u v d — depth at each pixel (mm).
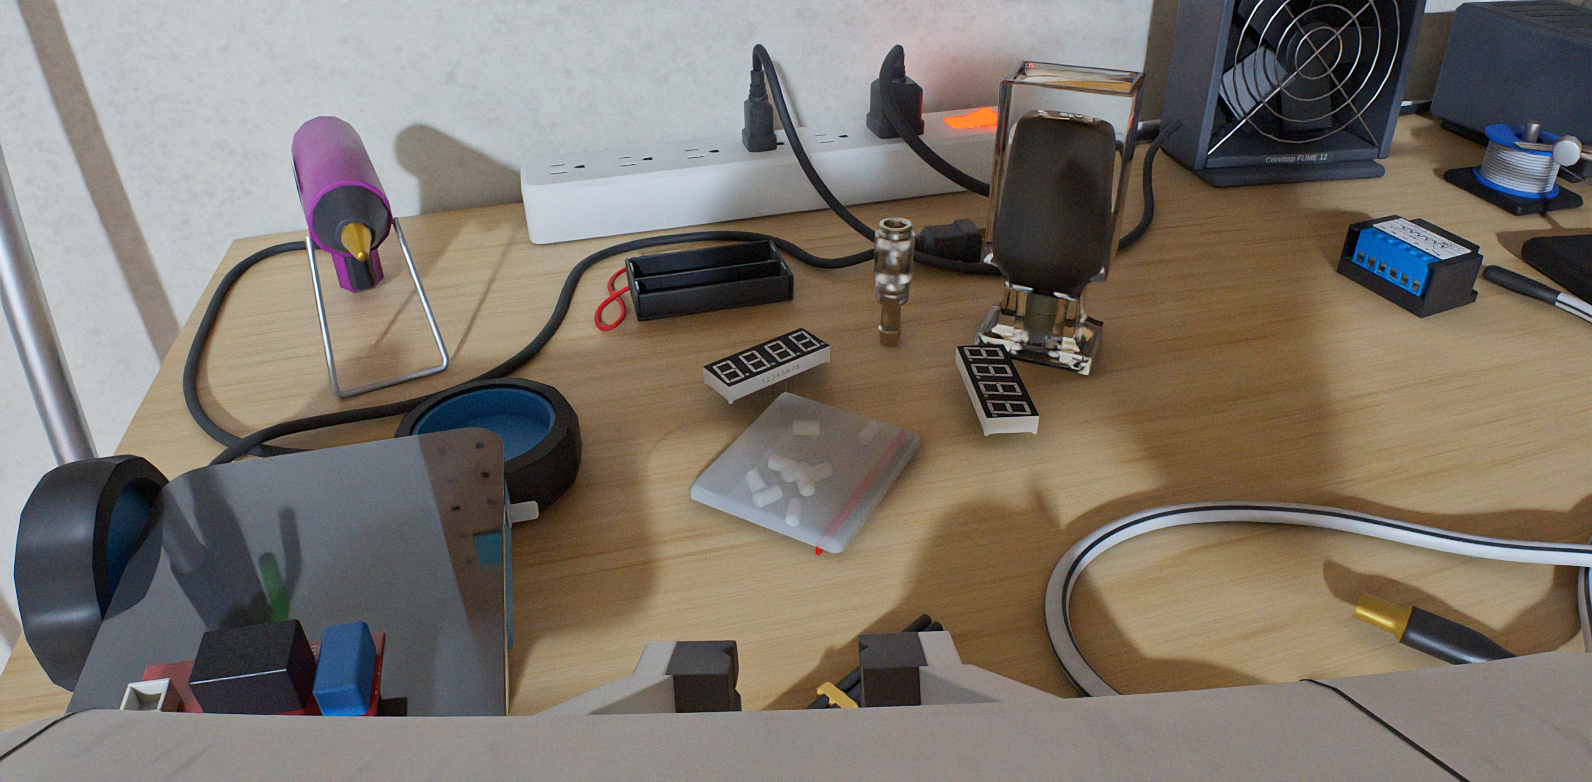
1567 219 496
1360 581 281
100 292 571
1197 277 455
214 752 101
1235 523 307
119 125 525
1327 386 371
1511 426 340
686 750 97
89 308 574
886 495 329
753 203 535
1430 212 509
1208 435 348
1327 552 292
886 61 513
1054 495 325
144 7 497
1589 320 396
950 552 304
